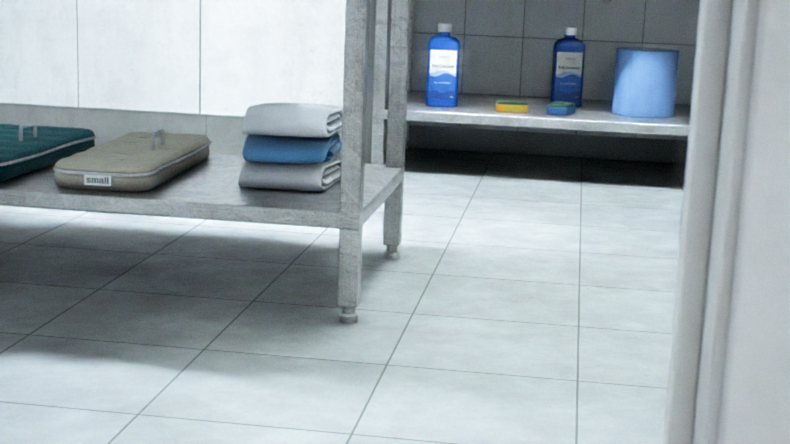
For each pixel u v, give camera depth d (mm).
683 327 594
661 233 2994
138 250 2617
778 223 522
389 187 2419
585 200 3392
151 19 3708
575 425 1699
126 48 3738
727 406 544
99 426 1630
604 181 3717
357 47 2041
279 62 3675
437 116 3617
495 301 2321
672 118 3684
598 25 4082
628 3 4054
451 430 1663
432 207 3211
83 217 2926
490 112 3660
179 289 2321
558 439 1646
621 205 3339
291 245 2717
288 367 1897
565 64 3850
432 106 3751
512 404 1772
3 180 2264
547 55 4127
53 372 1834
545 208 3255
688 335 595
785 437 538
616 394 1831
